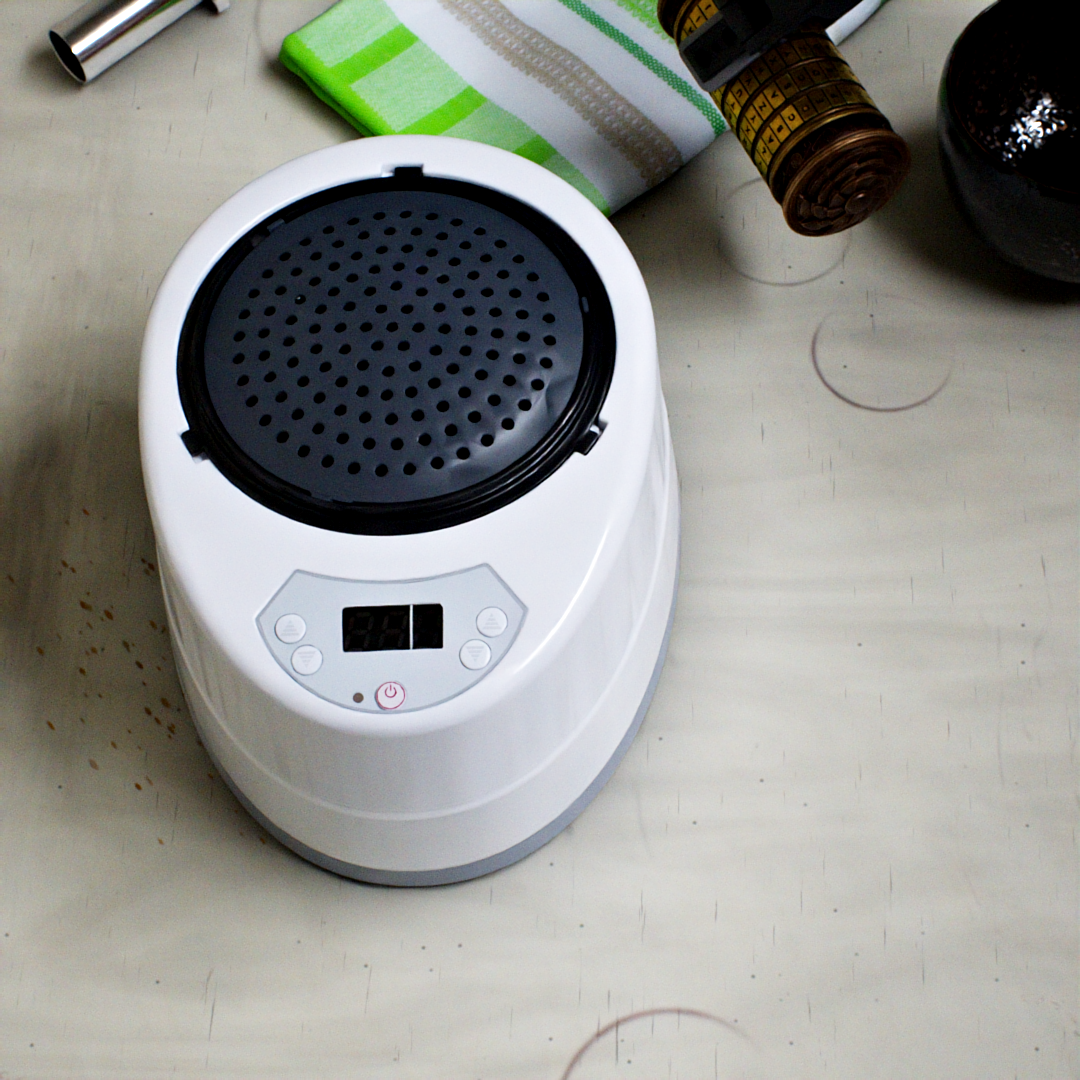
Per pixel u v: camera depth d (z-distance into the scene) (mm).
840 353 1092
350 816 928
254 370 936
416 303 942
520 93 1150
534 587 894
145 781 1002
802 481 1061
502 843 958
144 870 983
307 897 975
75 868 984
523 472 914
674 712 1009
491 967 958
